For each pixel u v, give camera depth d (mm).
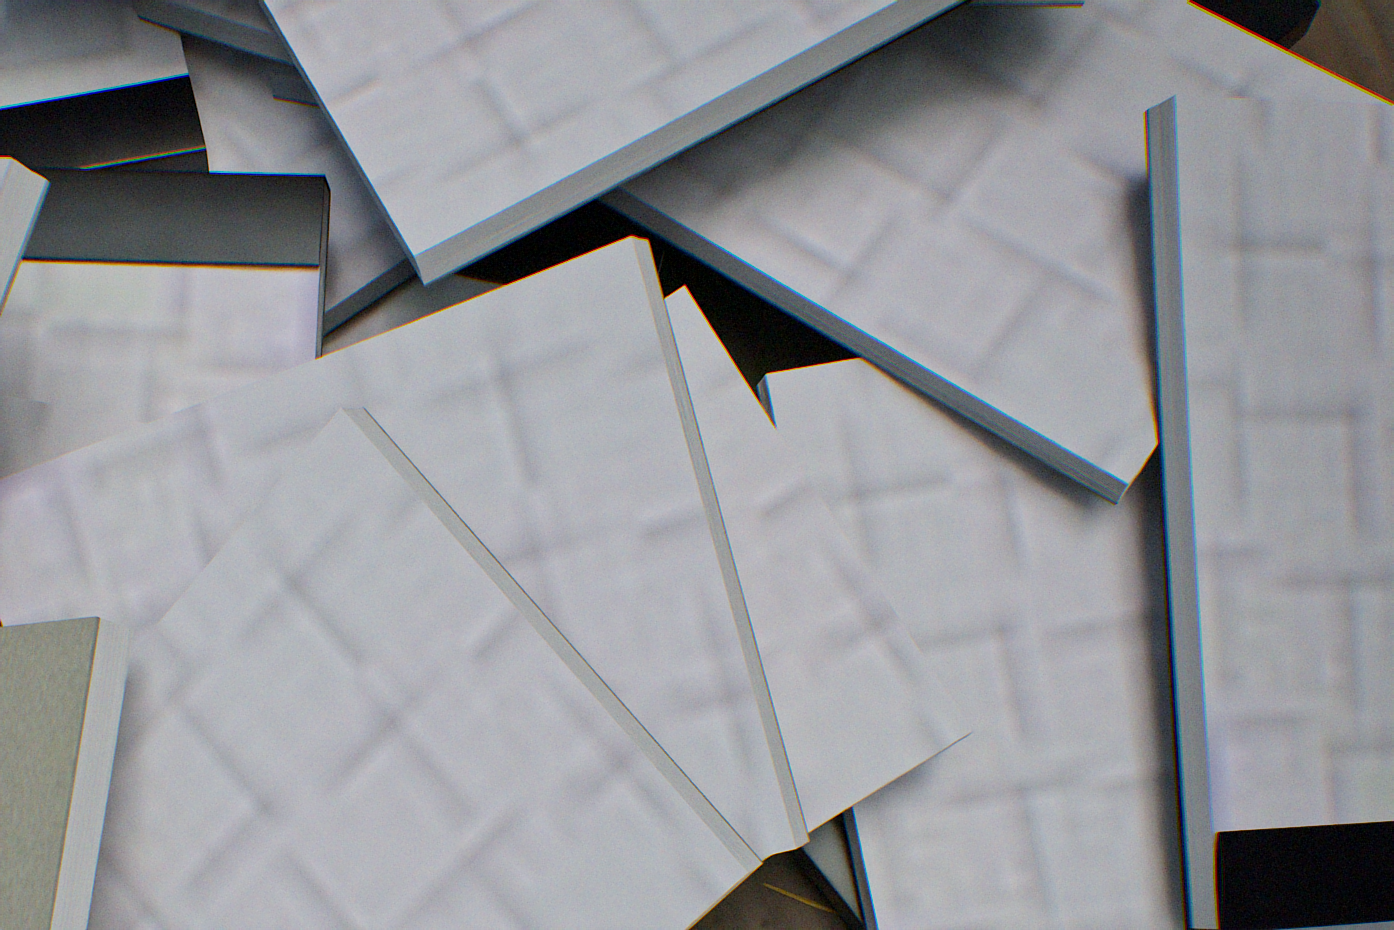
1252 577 466
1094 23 508
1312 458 472
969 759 485
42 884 398
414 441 412
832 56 449
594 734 389
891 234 491
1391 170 480
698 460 394
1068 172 495
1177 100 463
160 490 437
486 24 471
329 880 417
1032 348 480
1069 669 488
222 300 496
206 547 434
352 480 402
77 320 499
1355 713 474
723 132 453
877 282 487
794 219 493
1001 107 501
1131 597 491
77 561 447
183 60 536
